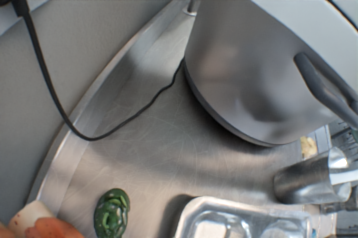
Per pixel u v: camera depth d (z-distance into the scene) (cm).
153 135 28.3
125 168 24.3
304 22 10.5
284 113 19.9
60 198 18.1
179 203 23.7
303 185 21.1
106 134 25.3
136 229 20.1
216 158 29.1
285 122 21.3
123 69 28.6
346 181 18.0
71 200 19.3
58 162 16.4
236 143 31.7
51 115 16.3
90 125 23.3
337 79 12.1
